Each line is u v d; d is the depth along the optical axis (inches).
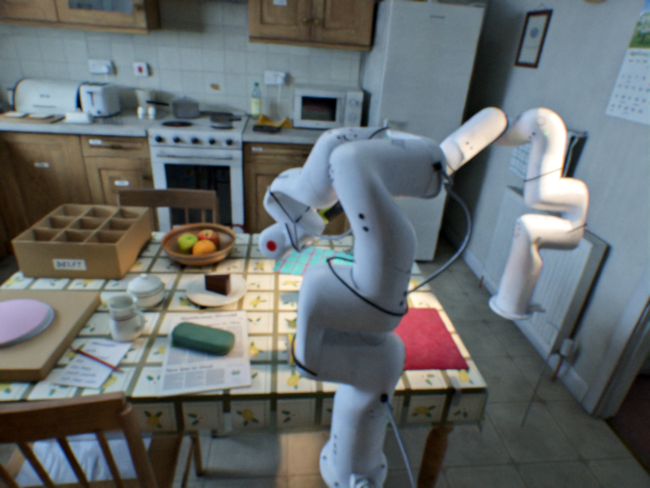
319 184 26.90
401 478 60.65
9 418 26.93
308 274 23.17
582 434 70.02
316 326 23.17
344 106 106.74
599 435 70.08
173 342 40.56
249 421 37.04
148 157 99.53
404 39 92.64
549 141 43.36
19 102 101.61
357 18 100.94
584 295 74.29
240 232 109.34
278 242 34.79
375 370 23.97
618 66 69.76
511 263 47.32
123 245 49.98
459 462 63.66
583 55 77.93
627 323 66.25
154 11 102.40
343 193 20.53
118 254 48.64
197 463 57.38
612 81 70.97
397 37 92.31
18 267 104.06
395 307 22.40
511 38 102.60
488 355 86.50
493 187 109.89
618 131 69.51
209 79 114.66
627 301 67.07
